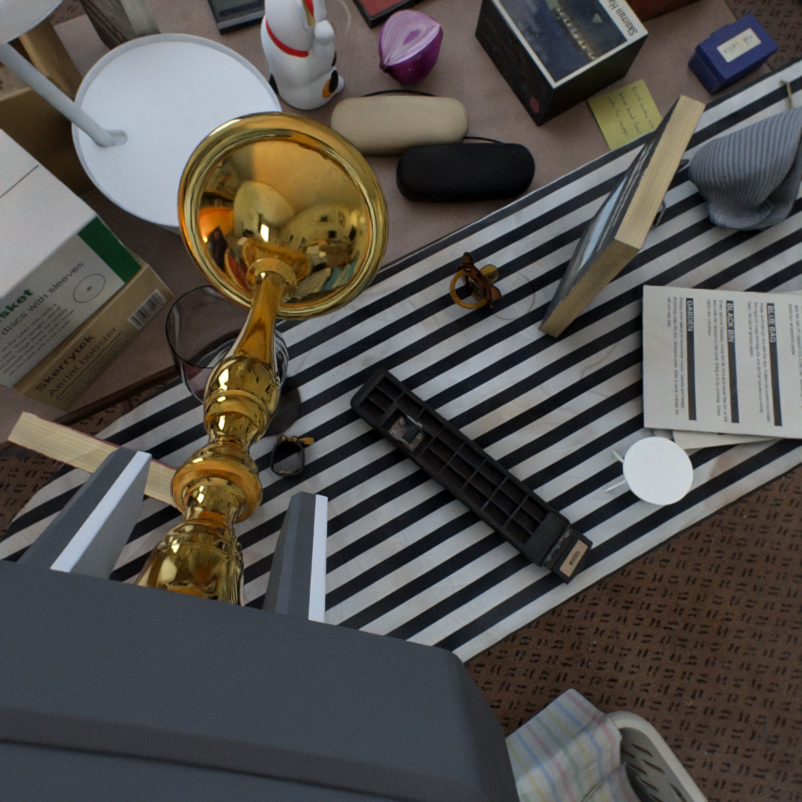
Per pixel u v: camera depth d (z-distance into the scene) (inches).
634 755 47.20
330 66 27.62
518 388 25.44
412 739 3.46
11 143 21.10
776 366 25.50
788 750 51.88
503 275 26.37
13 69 20.39
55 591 3.56
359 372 25.34
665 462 22.44
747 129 25.86
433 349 25.63
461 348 25.68
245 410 8.70
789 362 25.56
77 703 3.06
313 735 3.29
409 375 25.38
